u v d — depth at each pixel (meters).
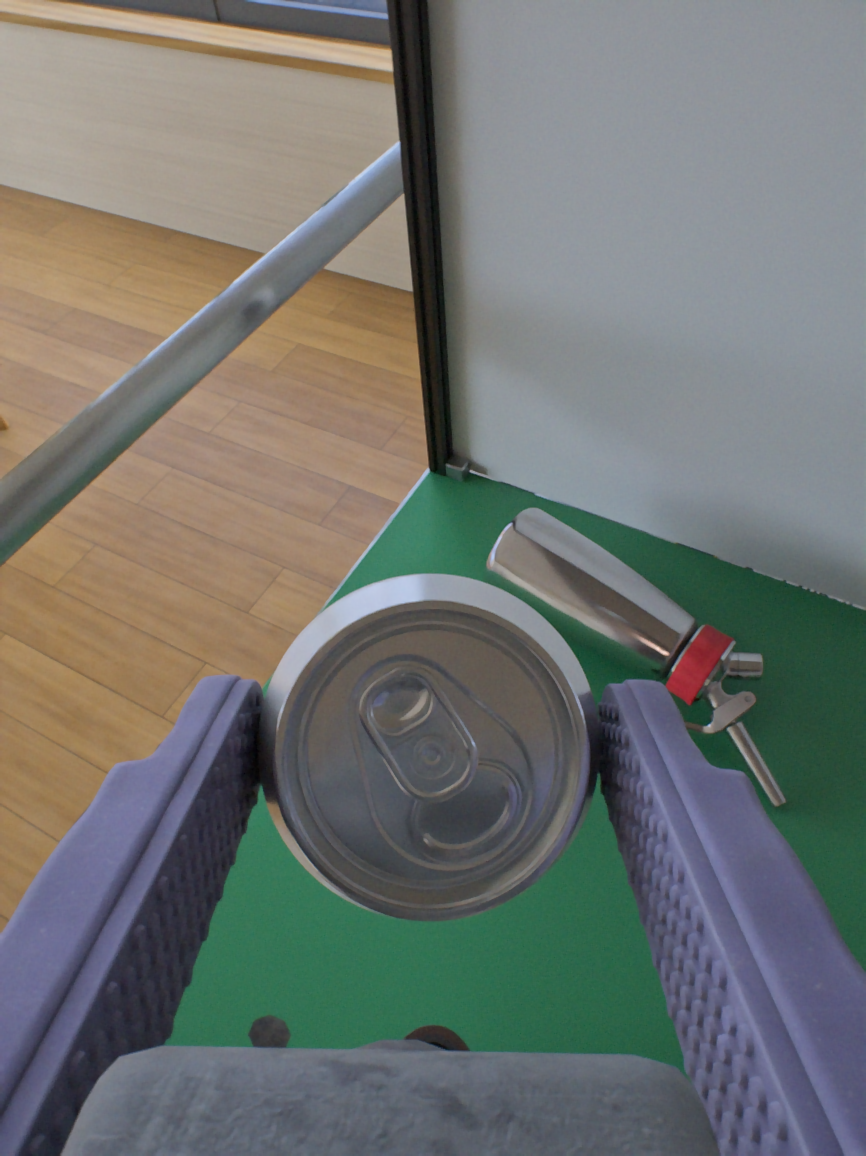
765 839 0.108
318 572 1.784
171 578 1.800
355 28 2.043
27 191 3.009
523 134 0.548
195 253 2.658
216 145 2.406
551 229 0.588
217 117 2.329
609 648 0.641
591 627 0.640
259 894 0.581
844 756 0.618
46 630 1.732
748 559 0.727
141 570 1.820
